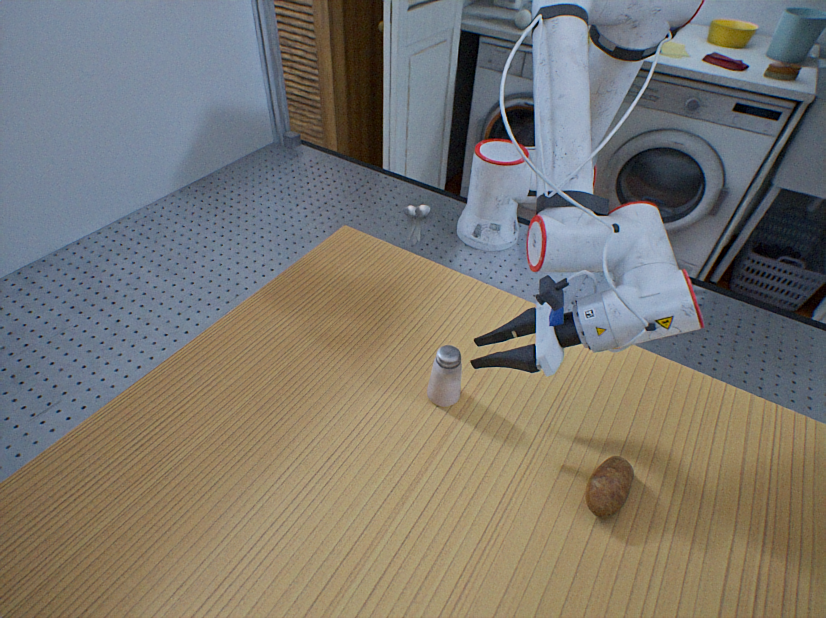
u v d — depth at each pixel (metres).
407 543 0.676
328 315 0.985
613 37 0.781
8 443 0.759
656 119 2.002
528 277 1.102
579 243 0.665
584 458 0.782
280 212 1.242
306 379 0.868
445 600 0.628
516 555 0.671
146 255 1.096
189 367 0.876
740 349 0.971
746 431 0.833
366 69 2.083
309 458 0.760
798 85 1.711
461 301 1.033
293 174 1.381
